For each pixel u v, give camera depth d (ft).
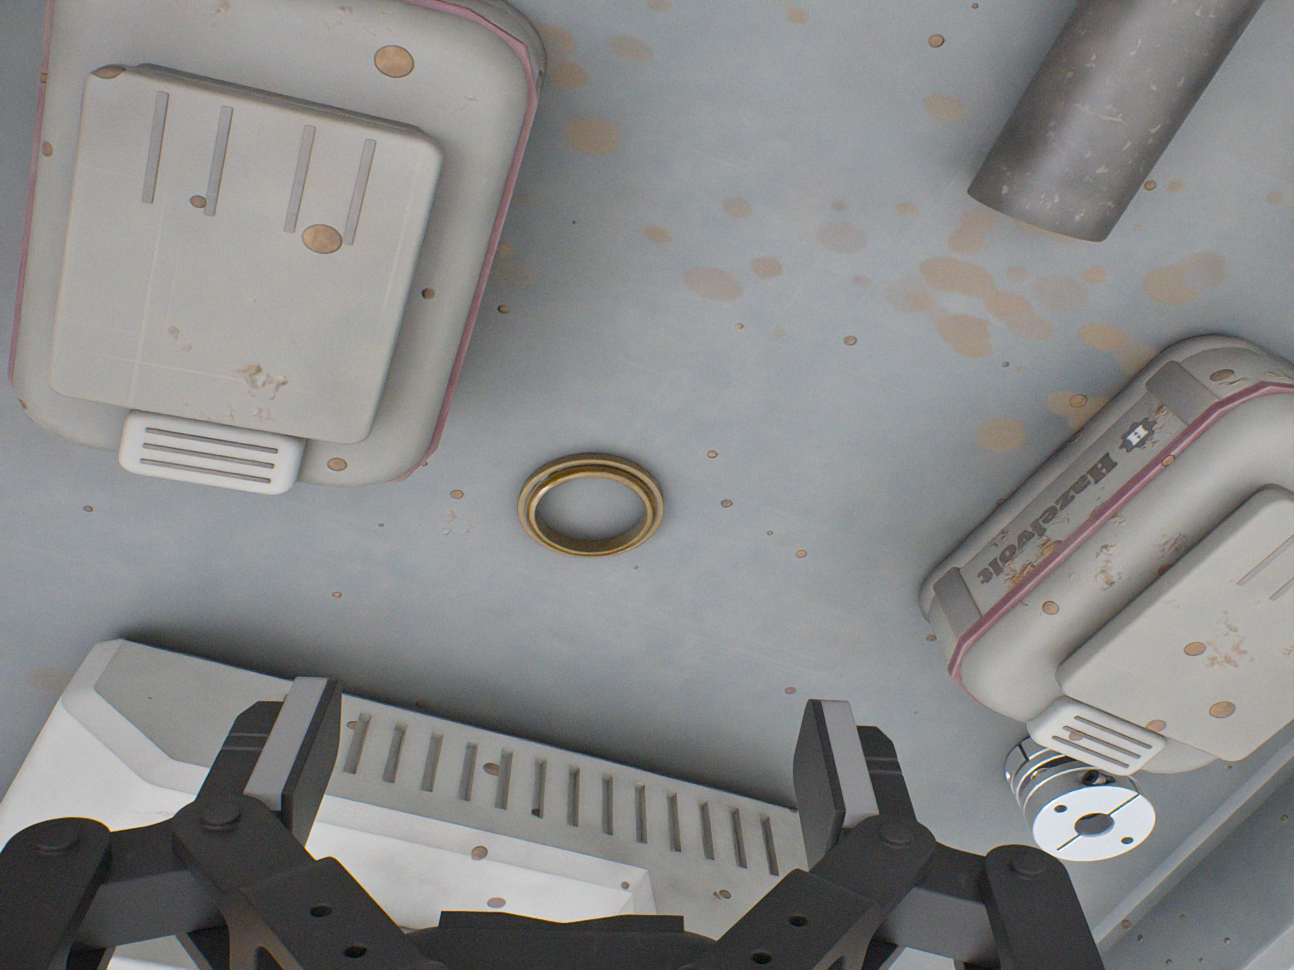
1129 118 0.905
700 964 0.585
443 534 1.134
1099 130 0.909
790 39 0.954
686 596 1.191
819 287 1.052
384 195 0.776
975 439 1.137
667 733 1.270
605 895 1.123
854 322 1.070
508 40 0.808
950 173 1.015
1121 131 0.909
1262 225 1.062
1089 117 0.906
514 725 1.247
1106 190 0.932
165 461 0.876
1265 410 0.975
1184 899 1.398
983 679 1.067
